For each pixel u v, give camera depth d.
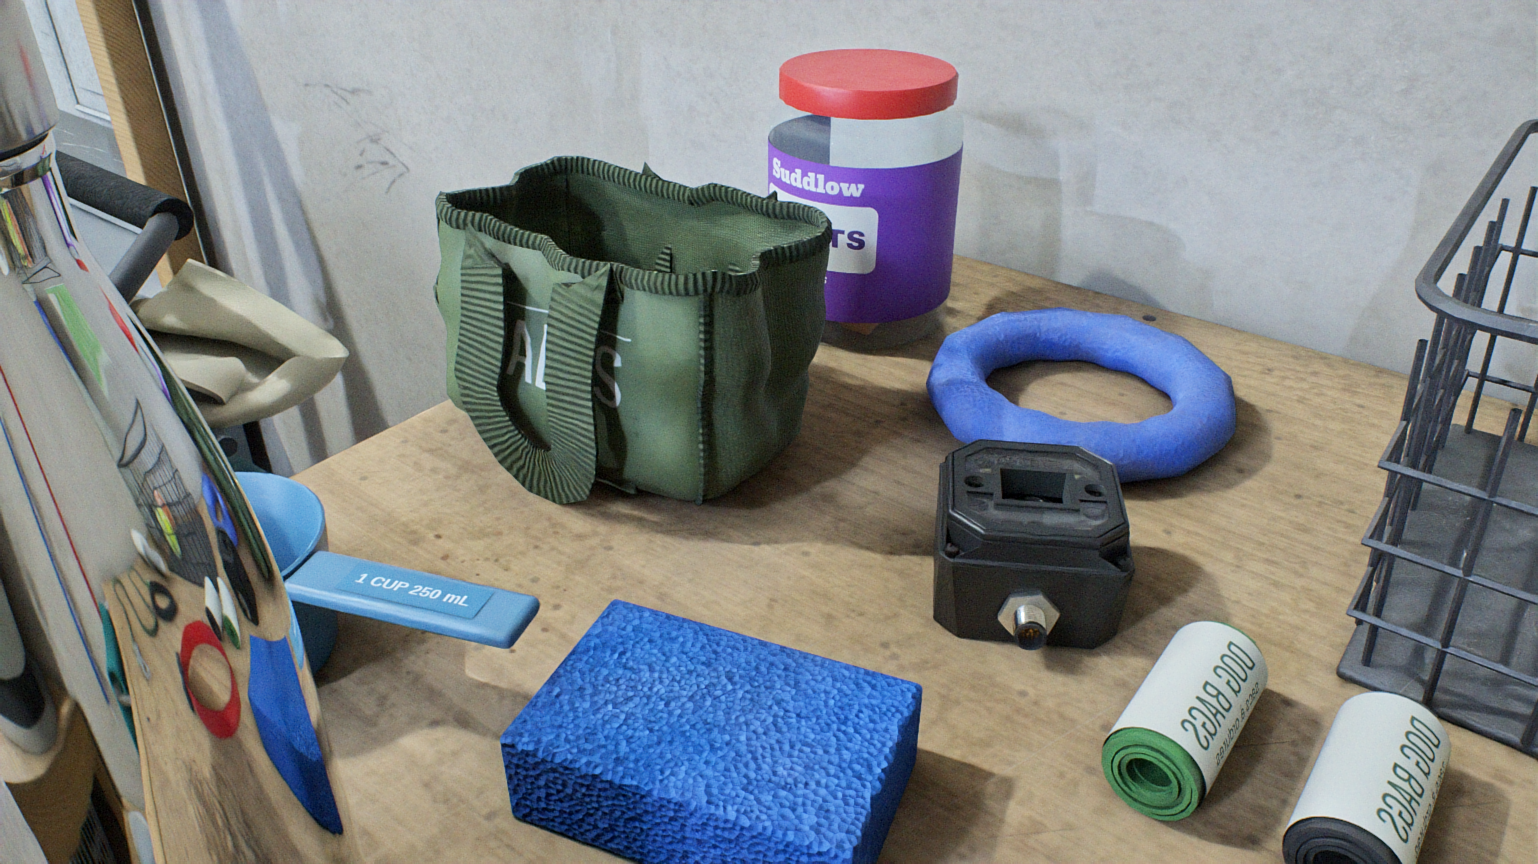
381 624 0.422
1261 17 0.570
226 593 0.211
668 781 0.314
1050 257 0.699
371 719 0.381
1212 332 0.639
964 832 0.342
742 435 0.457
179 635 0.202
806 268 0.467
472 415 0.490
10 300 0.175
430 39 0.977
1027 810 0.349
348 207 1.170
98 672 0.194
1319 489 0.502
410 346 1.210
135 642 0.196
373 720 0.380
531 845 0.337
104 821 0.206
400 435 0.539
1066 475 0.425
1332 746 0.339
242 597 0.215
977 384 0.527
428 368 1.206
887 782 0.320
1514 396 0.572
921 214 0.578
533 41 0.900
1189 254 0.644
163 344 1.114
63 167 0.933
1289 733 0.377
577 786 0.324
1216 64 0.593
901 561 0.456
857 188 0.564
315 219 1.221
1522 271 0.546
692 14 0.791
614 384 0.450
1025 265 0.712
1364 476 0.512
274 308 1.074
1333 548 0.465
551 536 0.470
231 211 1.331
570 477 0.475
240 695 0.217
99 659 0.193
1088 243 0.679
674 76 0.825
